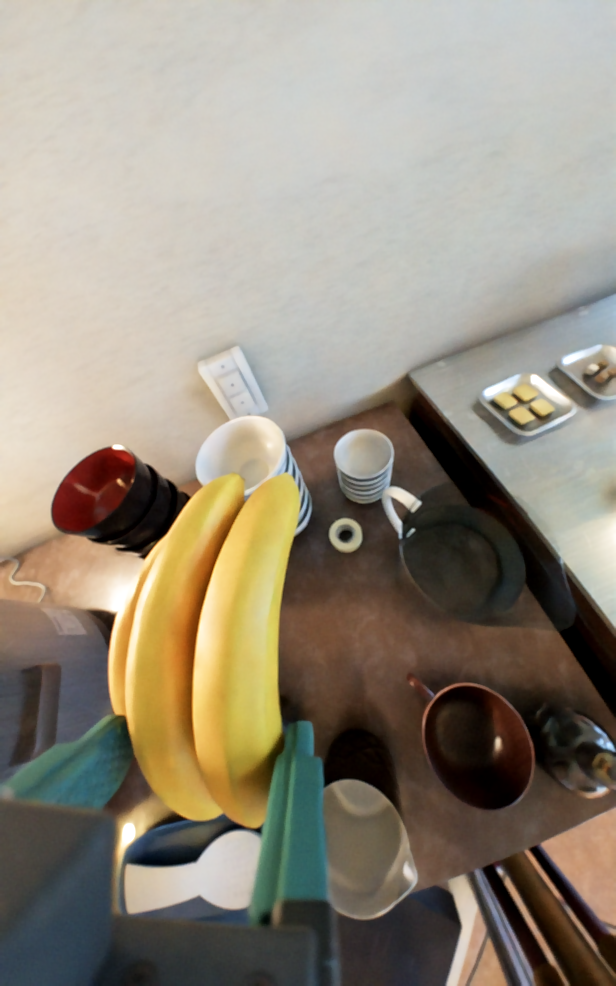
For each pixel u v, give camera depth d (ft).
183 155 0.740
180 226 0.870
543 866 1.255
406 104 0.777
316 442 1.889
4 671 0.915
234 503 0.513
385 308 1.349
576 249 1.375
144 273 0.942
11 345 0.974
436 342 1.633
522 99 0.823
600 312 1.668
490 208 1.099
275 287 1.119
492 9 0.630
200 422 1.573
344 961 1.766
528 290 1.513
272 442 1.178
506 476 1.299
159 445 1.613
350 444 1.429
